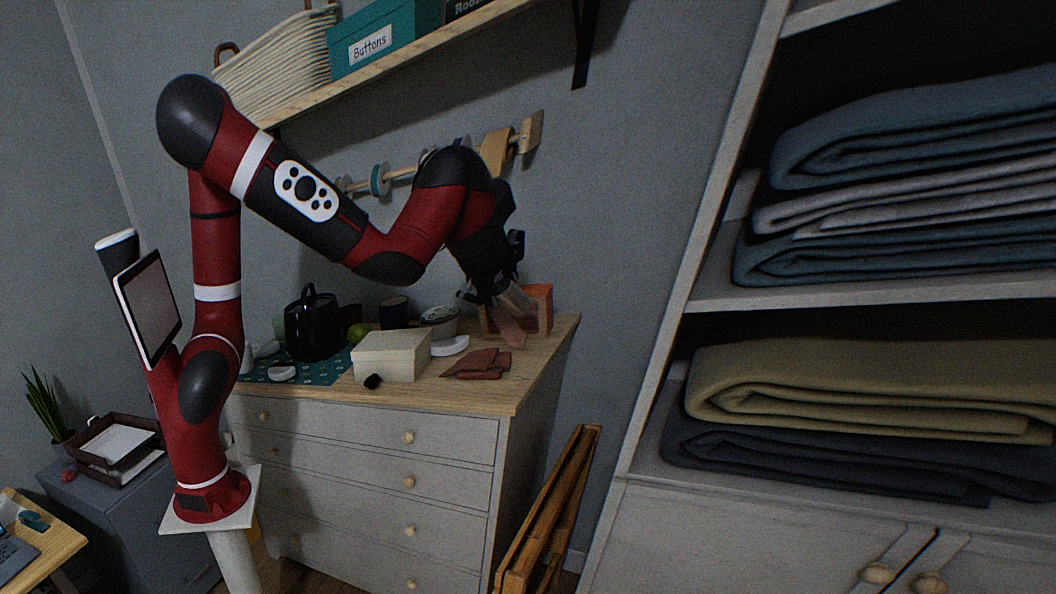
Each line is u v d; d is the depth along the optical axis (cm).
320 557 167.7
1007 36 56.3
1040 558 55.1
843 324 69.8
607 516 88.2
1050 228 45.7
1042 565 55.7
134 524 150.6
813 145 52.5
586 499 129.6
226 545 112.4
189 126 61.2
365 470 123.6
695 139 78.8
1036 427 54.3
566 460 107.8
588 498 129.0
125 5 136.3
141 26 136.8
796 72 67.3
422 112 102.6
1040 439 53.7
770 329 73.1
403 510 122.7
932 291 50.5
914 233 51.2
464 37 85.7
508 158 92.7
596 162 88.6
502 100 92.5
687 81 75.8
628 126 83.1
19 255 161.5
